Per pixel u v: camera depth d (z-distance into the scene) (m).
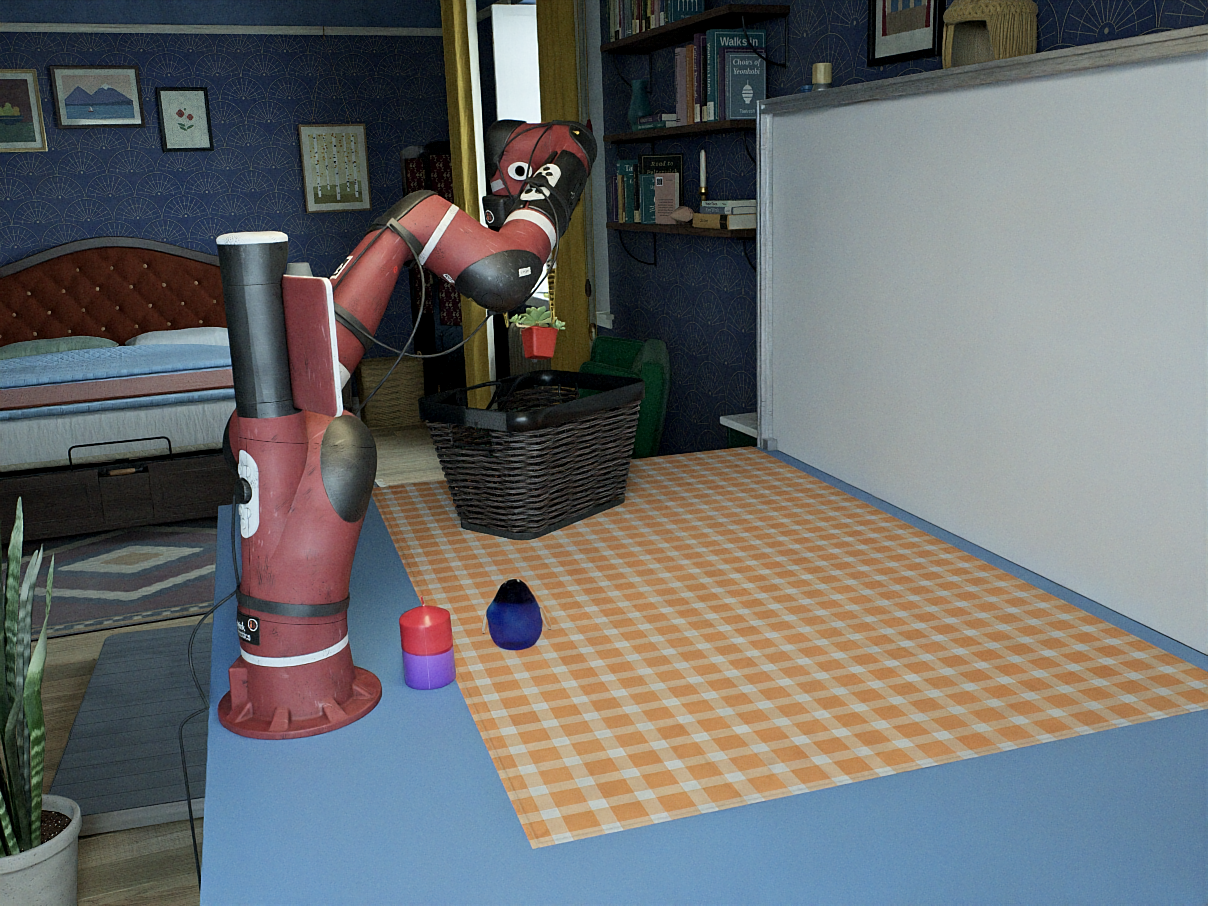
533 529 2.155
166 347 6.119
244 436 1.394
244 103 6.767
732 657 1.605
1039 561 1.881
